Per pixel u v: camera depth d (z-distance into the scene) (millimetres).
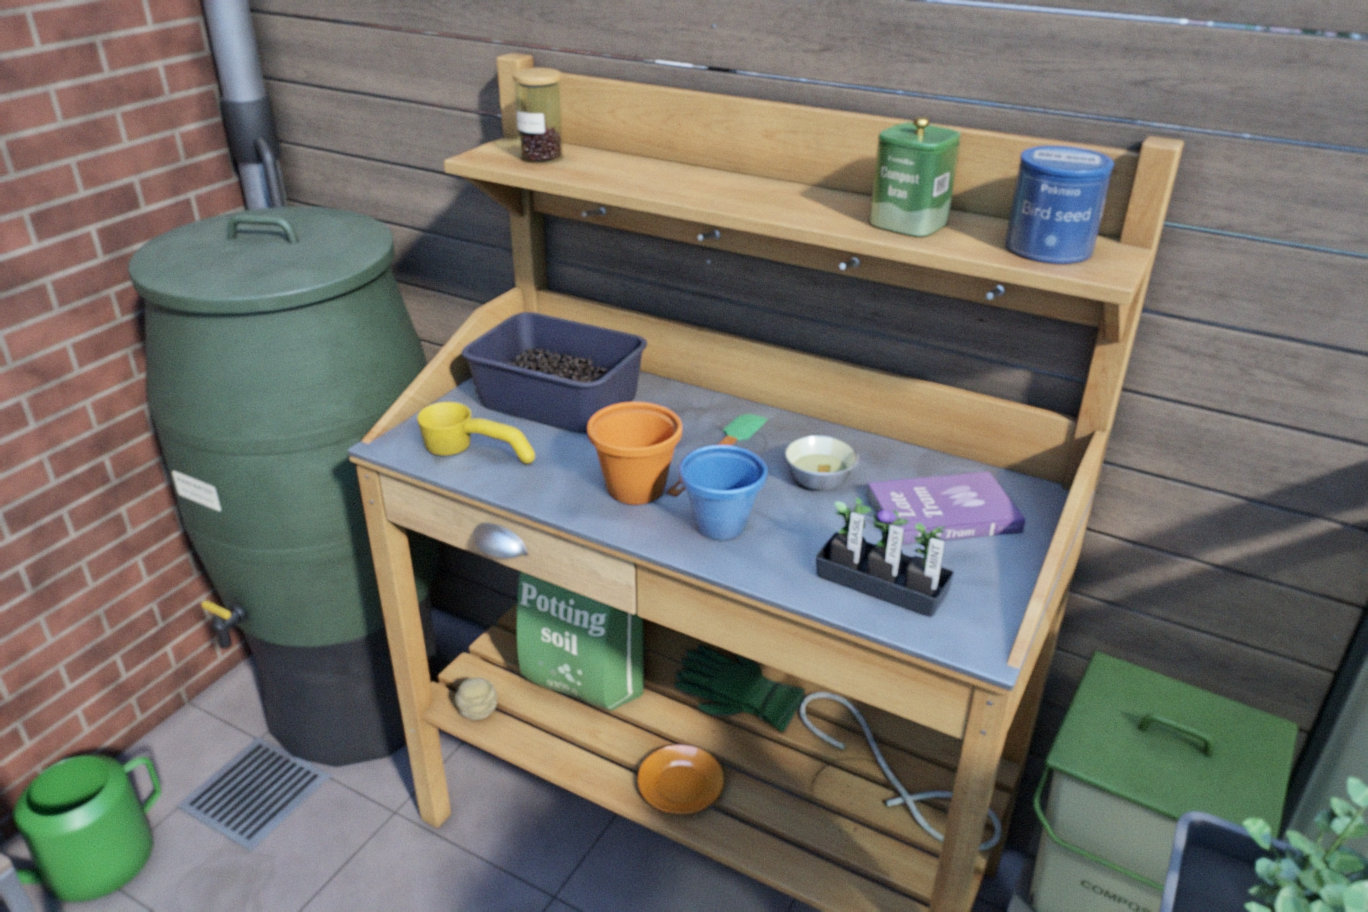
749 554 1467
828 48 1527
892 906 1659
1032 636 1319
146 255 1845
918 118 1393
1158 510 1600
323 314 1788
